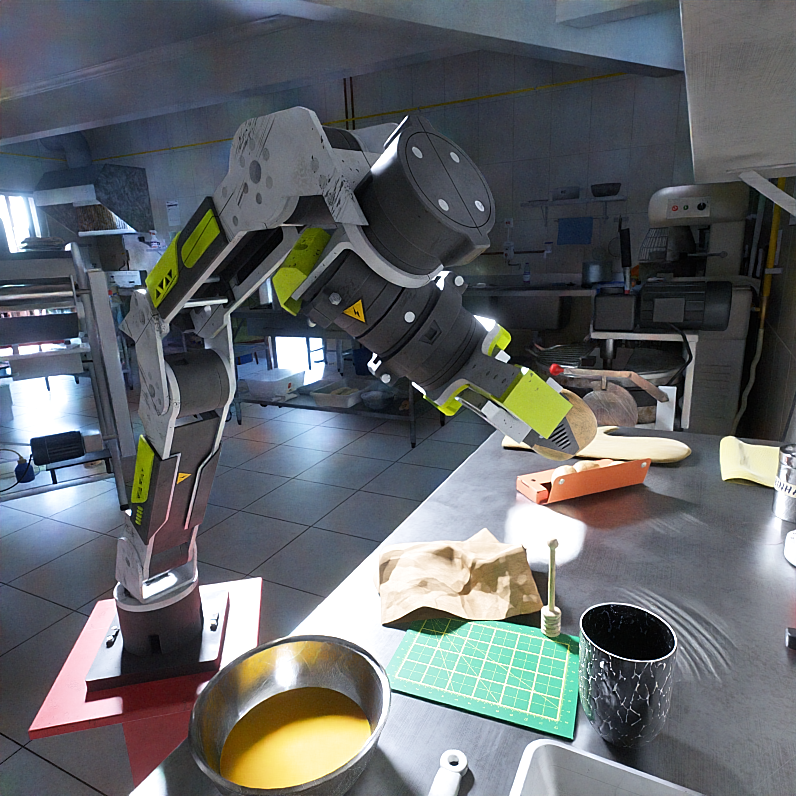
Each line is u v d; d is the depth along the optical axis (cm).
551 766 43.2
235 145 32.4
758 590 66.7
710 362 222.4
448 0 319.3
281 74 457.6
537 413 27.7
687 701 51.4
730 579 68.9
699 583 68.4
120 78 535.0
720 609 63.6
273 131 29.8
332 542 256.8
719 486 94.0
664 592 66.9
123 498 297.6
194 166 678.7
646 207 472.9
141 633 65.6
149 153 705.7
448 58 514.9
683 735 48.0
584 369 144.7
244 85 475.8
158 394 48.0
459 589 67.0
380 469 338.4
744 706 50.7
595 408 145.9
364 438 394.6
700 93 35.0
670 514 85.3
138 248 756.7
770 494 90.5
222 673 49.3
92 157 752.3
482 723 49.9
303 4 282.9
